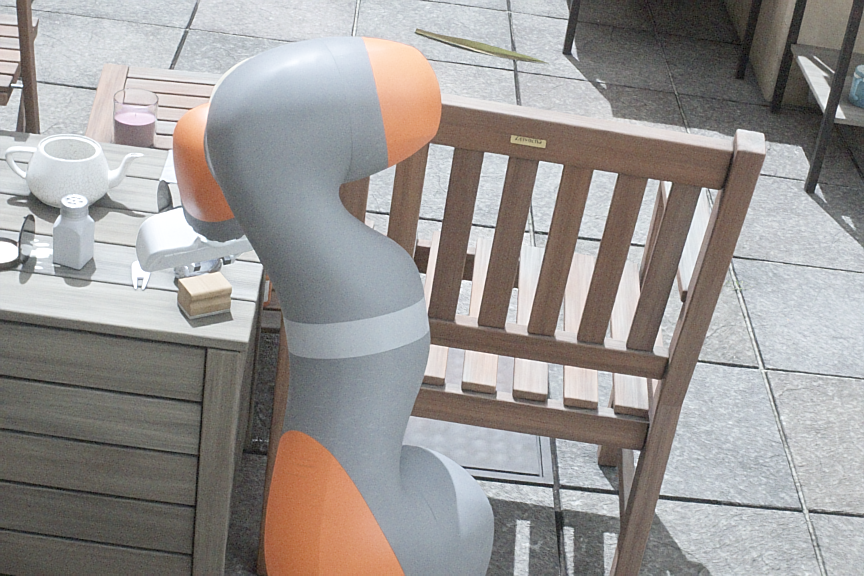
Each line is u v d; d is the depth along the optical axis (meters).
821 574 2.675
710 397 3.118
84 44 4.177
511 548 2.618
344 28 4.542
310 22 4.545
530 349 2.246
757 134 1.991
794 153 4.243
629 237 2.097
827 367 3.284
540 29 4.768
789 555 2.704
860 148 4.346
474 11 4.823
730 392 3.145
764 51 4.628
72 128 3.733
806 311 3.484
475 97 4.244
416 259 2.697
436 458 1.522
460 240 2.128
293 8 4.622
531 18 4.840
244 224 1.416
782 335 3.375
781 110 4.499
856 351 3.360
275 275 1.429
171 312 2.109
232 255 2.032
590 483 2.811
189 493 2.202
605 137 1.983
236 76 1.395
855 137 4.410
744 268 3.619
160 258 1.937
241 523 2.568
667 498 2.816
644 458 2.326
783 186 4.046
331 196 1.411
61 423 2.144
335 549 1.411
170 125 2.831
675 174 2.011
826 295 3.563
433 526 1.455
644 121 4.275
